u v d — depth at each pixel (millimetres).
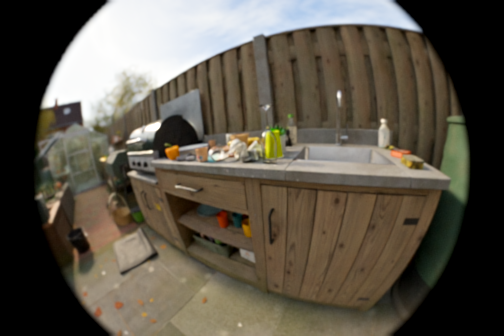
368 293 445
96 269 761
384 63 598
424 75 448
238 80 1149
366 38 590
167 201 999
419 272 330
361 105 786
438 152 533
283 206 542
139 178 1147
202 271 1014
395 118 702
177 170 803
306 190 482
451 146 260
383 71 624
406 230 324
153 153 960
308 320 555
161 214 1146
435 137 532
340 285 514
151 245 1227
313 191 471
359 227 418
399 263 350
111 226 1509
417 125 616
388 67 593
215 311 673
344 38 669
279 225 576
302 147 839
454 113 367
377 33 528
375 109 764
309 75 889
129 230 1486
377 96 708
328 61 791
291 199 519
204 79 1300
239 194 626
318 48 798
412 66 496
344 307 552
